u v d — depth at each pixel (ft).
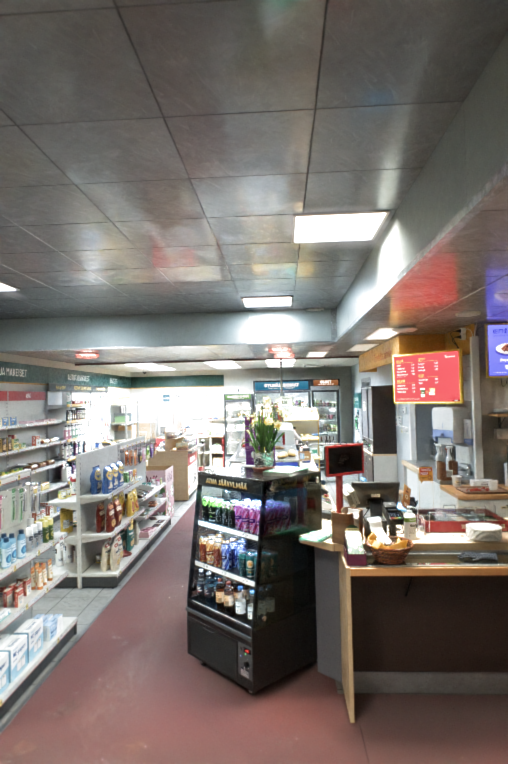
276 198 9.897
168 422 44.440
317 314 22.755
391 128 7.382
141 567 18.991
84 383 34.101
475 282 11.083
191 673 11.606
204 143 7.686
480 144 6.234
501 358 17.597
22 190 9.233
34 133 7.280
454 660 10.528
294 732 9.489
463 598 10.546
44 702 10.626
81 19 5.124
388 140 7.731
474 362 17.729
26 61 5.736
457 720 9.720
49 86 6.202
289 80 6.199
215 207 10.289
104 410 36.790
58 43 5.460
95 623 14.325
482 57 5.858
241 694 10.740
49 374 28.995
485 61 5.931
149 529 21.705
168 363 34.463
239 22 5.217
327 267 15.373
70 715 10.166
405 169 8.750
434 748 8.972
